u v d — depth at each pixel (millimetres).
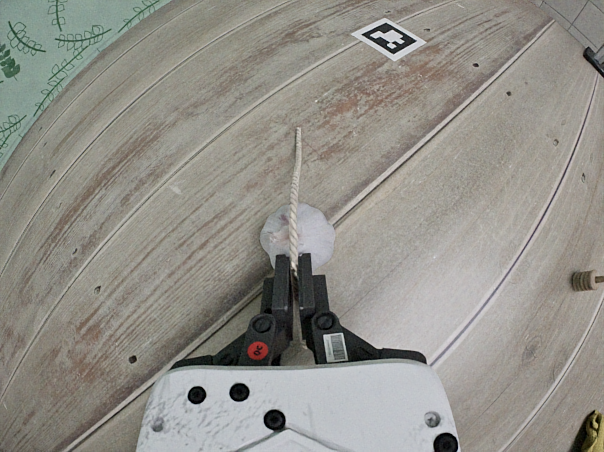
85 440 170
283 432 59
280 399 68
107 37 292
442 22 253
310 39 253
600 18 324
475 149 208
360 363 78
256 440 58
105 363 190
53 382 187
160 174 227
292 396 68
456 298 181
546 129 208
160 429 60
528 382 156
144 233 214
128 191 227
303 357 182
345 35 252
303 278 126
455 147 210
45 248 224
